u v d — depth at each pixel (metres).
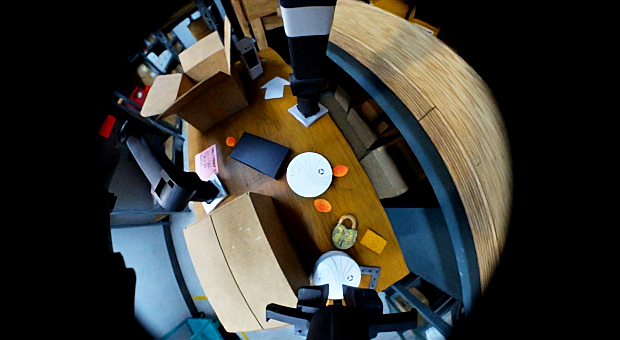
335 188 0.269
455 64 0.065
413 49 0.099
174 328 0.504
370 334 0.067
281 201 0.275
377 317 0.075
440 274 0.325
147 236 0.775
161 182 0.155
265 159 0.274
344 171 0.267
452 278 0.261
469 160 0.099
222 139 0.330
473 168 0.096
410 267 0.549
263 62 0.399
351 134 0.896
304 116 0.296
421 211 0.392
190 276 0.944
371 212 0.250
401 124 0.225
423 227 0.399
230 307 0.137
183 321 0.613
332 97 0.990
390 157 0.632
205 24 0.460
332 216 0.258
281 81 0.357
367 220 0.248
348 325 0.057
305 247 0.250
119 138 0.137
